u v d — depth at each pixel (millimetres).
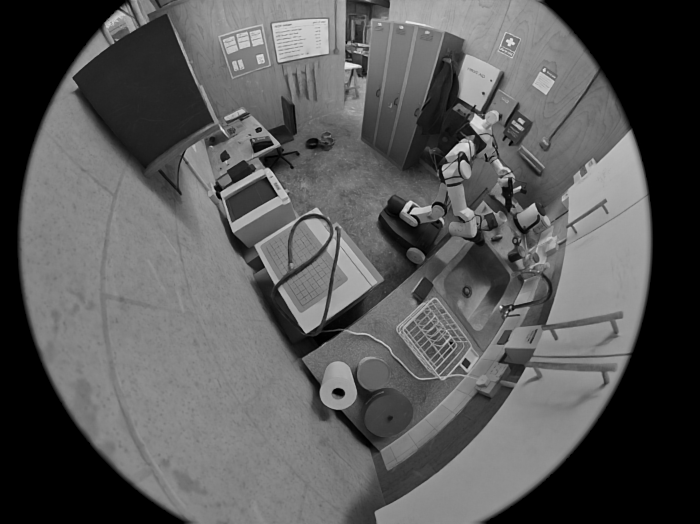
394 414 474
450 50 884
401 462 342
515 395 156
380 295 1634
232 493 71
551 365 118
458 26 731
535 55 426
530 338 356
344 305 680
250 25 1120
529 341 350
